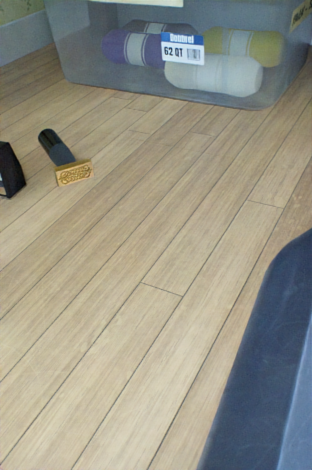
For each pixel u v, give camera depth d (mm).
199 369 458
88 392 444
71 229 648
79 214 675
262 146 806
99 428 415
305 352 163
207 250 598
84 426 417
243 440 141
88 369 465
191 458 390
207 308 520
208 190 707
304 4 892
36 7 1292
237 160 774
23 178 736
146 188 721
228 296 533
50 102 1009
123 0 893
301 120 878
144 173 756
